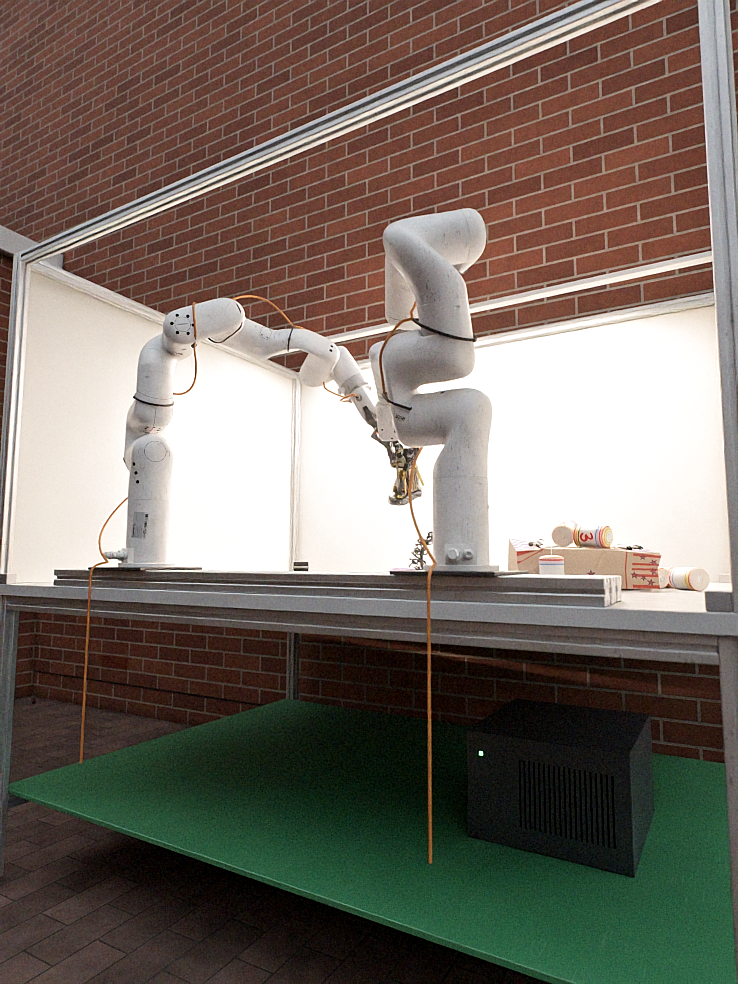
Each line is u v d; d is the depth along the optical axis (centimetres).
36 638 365.1
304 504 267.8
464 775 165.6
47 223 399.6
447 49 262.3
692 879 111.8
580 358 212.4
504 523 221.0
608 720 138.8
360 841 126.5
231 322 144.3
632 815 113.6
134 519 138.6
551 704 154.2
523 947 91.9
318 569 260.8
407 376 102.6
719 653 75.8
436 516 101.3
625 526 200.1
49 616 360.9
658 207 214.2
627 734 127.6
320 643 266.4
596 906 102.9
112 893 148.4
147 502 139.0
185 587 124.4
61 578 146.9
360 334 226.9
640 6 89.2
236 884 152.7
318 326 282.8
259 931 133.4
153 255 344.7
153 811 141.3
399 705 245.3
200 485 223.0
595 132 227.5
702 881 111.1
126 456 146.9
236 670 288.0
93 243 373.2
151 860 164.7
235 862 117.5
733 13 208.0
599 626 82.2
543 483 215.1
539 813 121.7
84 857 166.3
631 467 200.8
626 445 202.2
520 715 143.1
